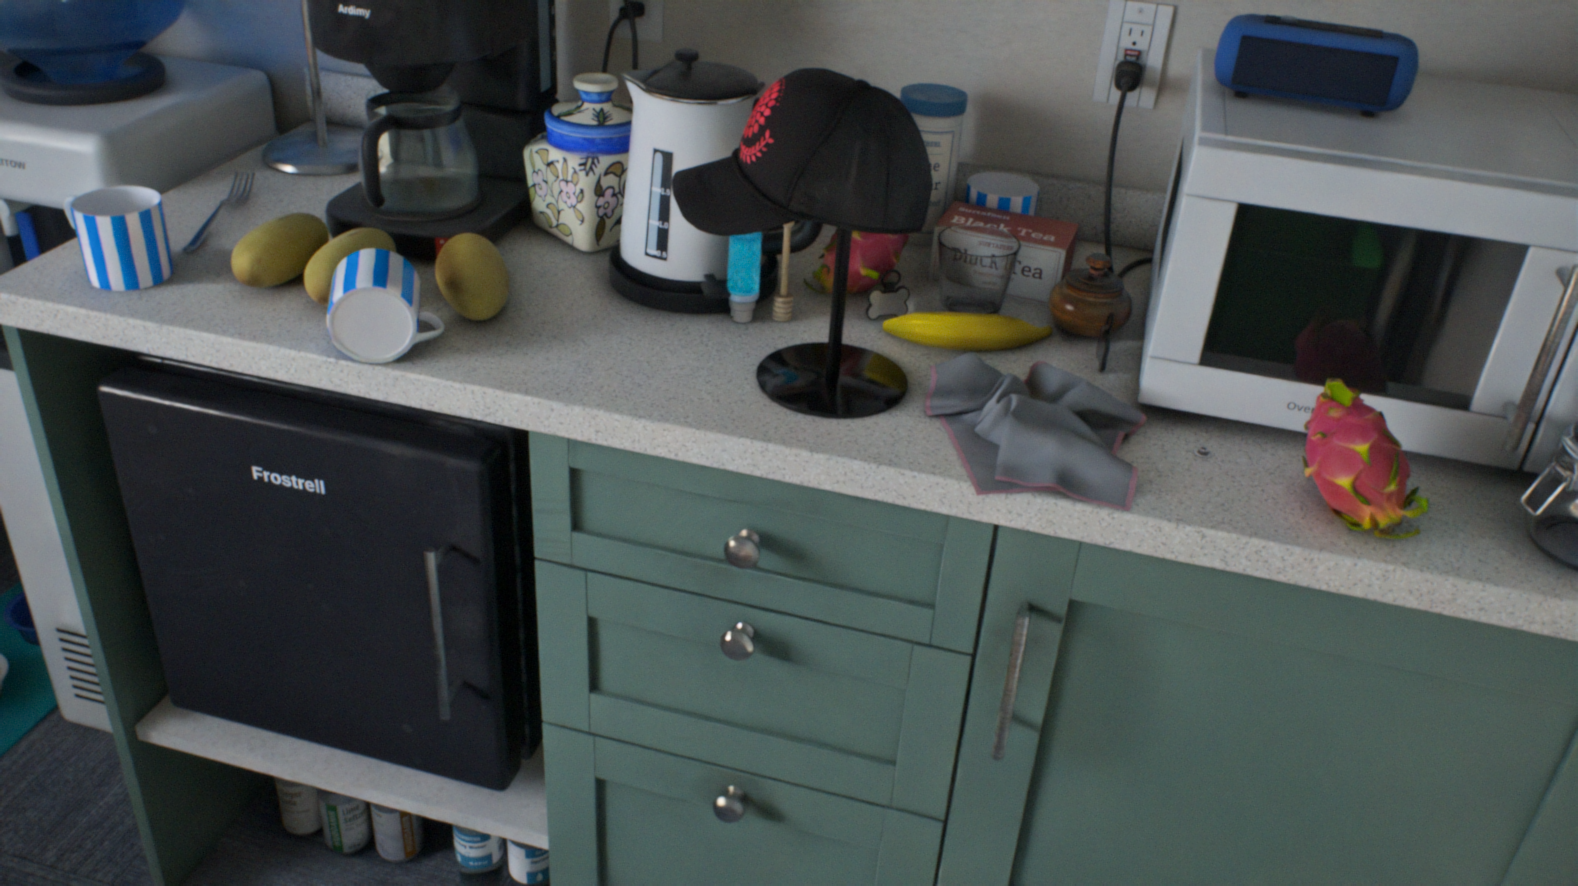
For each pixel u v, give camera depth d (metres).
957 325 1.293
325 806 1.816
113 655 1.584
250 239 1.315
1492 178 1.060
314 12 1.313
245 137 1.725
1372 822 1.197
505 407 1.198
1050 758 1.262
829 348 1.223
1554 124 1.196
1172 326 1.168
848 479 1.135
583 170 1.409
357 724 1.538
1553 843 1.146
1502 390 1.117
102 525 1.523
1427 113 1.203
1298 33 1.166
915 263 1.496
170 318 1.275
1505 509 1.120
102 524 1.523
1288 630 1.115
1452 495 1.134
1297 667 1.139
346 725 1.545
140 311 1.284
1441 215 1.063
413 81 1.367
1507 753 1.124
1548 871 1.162
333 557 1.415
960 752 1.304
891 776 1.318
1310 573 1.060
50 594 1.892
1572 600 1.014
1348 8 1.402
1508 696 1.098
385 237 1.356
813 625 1.251
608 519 1.267
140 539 1.485
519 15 1.412
